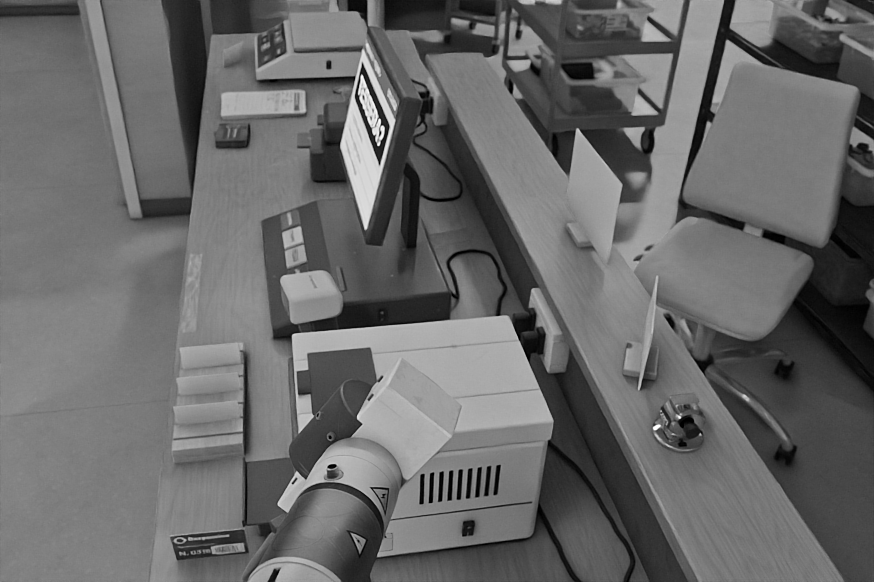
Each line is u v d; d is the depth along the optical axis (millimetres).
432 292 1360
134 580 2017
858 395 2667
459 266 1540
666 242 2408
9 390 2560
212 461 1120
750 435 2500
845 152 2175
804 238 2335
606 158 4072
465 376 962
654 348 1086
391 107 1213
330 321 1201
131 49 3065
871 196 2736
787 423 2549
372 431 570
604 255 1258
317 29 2343
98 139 4068
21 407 2500
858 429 2537
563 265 1268
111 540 2111
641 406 1010
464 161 1810
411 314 1369
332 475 524
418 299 1354
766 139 2279
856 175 2781
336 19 2426
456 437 892
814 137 2199
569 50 3701
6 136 4063
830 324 2764
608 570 996
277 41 2337
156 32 3046
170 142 3298
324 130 1738
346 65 2278
